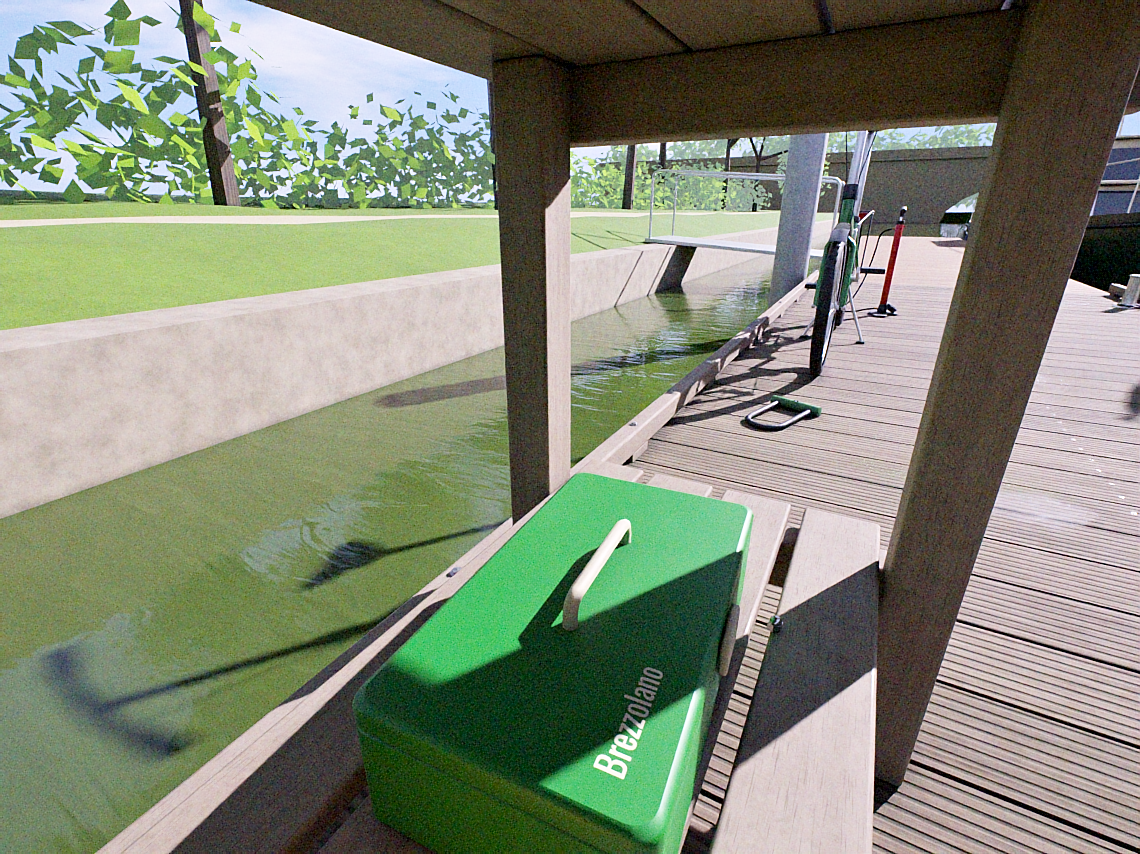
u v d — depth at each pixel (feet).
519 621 1.094
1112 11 1.077
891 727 1.808
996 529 3.400
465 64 1.780
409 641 1.044
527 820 0.800
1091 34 1.101
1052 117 1.166
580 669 0.979
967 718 2.130
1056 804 1.821
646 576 1.230
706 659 1.004
